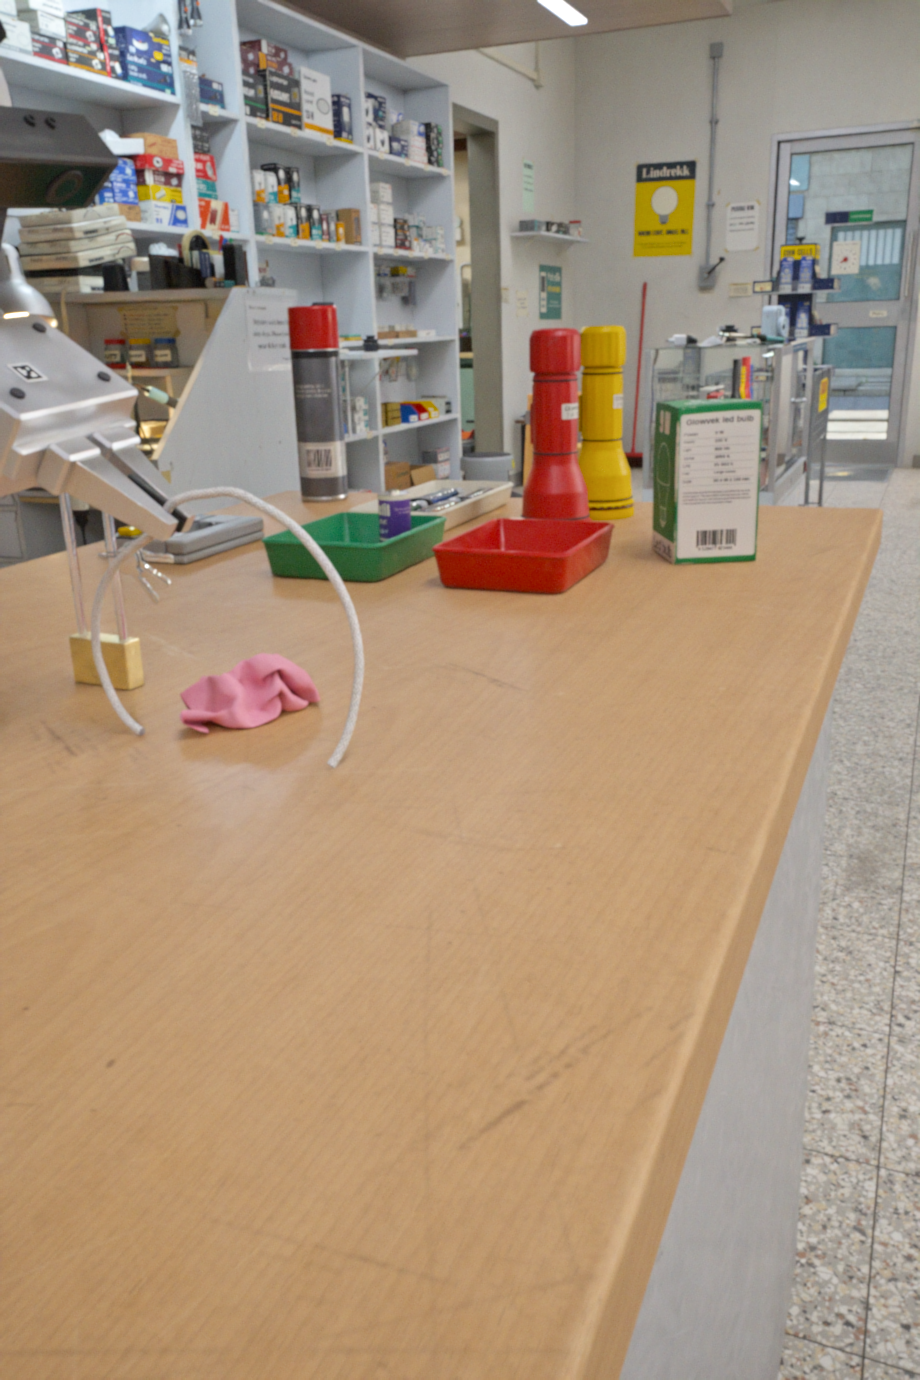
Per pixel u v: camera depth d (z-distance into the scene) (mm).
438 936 351
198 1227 242
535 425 961
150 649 676
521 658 636
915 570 4810
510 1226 239
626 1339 245
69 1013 318
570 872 389
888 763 2786
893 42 7177
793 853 862
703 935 348
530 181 7306
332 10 4732
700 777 466
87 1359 212
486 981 327
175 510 488
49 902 380
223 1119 274
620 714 542
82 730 542
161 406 3301
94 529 3045
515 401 7424
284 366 3028
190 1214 245
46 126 473
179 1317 220
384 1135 267
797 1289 1306
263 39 4448
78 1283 229
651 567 856
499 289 6954
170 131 3698
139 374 3104
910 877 2228
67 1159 263
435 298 5800
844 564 846
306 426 1193
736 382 4449
